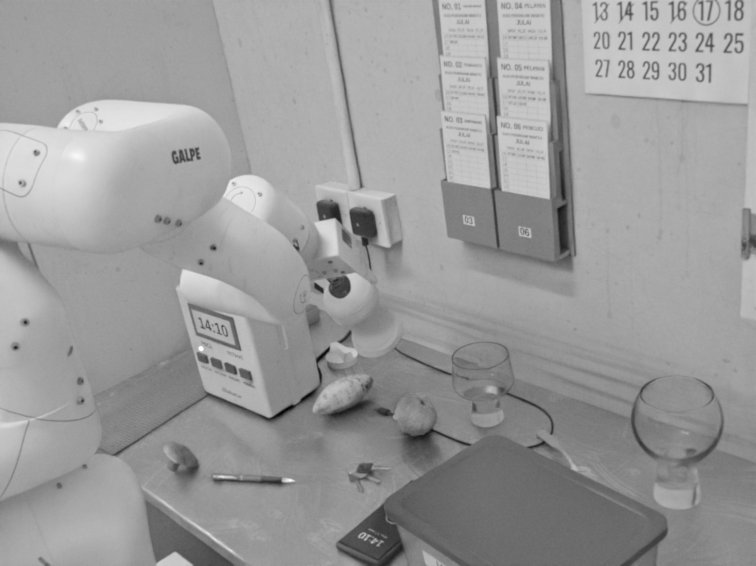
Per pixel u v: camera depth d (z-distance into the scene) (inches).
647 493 47.16
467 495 42.59
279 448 56.07
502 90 49.04
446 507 42.05
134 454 58.02
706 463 48.58
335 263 44.54
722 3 39.09
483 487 42.94
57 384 27.38
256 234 35.29
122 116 28.79
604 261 49.85
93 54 61.22
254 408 59.51
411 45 53.51
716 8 39.37
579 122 47.15
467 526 40.67
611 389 53.54
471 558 38.67
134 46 62.97
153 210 26.12
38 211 24.75
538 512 40.77
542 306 54.77
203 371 62.07
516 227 51.46
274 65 63.93
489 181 51.88
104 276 65.88
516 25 47.08
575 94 46.60
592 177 48.03
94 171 24.15
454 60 50.69
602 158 47.06
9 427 27.26
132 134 25.42
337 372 63.36
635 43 42.85
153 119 28.42
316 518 49.48
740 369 46.41
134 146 25.24
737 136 41.22
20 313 25.87
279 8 60.89
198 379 65.23
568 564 37.63
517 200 50.53
